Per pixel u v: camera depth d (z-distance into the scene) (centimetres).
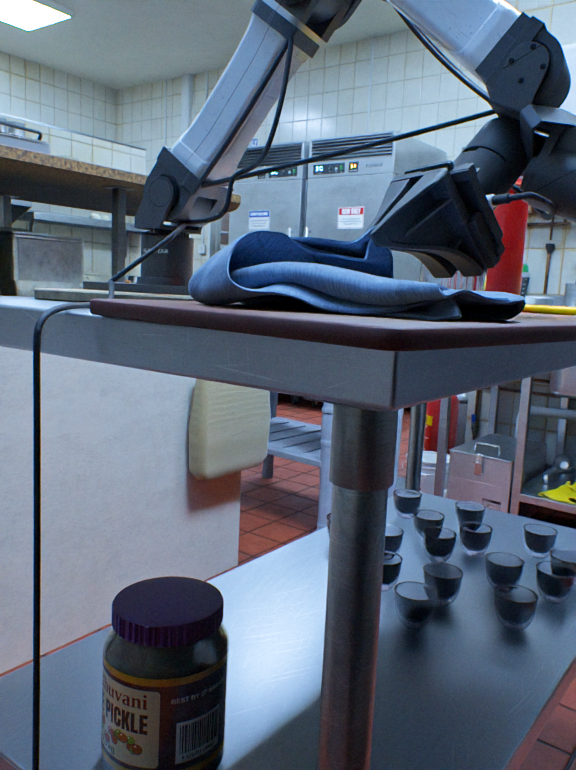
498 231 58.2
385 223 53.4
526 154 61.4
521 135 60.4
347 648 45.2
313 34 70.8
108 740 68.2
